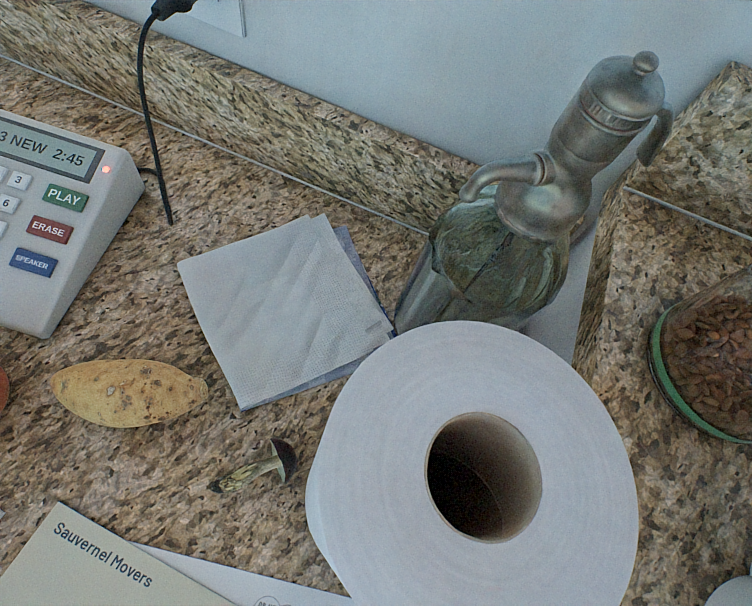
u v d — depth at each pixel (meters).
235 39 0.404
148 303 0.417
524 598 0.158
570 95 0.336
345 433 0.172
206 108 0.460
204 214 0.465
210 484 0.362
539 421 0.186
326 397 0.405
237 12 0.375
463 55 0.341
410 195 0.456
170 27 0.420
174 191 0.471
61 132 0.407
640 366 0.292
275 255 0.445
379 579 0.154
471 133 0.396
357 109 0.419
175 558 0.335
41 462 0.350
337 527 0.158
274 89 0.418
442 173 0.416
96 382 0.334
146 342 0.401
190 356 0.402
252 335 0.410
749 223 0.345
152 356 0.397
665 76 0.303
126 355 0.394
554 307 0.430
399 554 0.158
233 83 0.418
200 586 0.329
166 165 0.483
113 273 0.424
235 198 0.479
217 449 0.373
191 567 0.335
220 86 0.427
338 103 0.422
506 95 0.355
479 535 0.188
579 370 0.304
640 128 0.202
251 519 0.356
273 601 0.334
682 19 0.273
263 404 0.394
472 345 0.196
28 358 0.381
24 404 0.365
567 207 0.241
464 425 0.205
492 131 0.386
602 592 0.162
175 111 0.482
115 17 0.426
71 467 0.352
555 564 0.164
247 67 0.426
